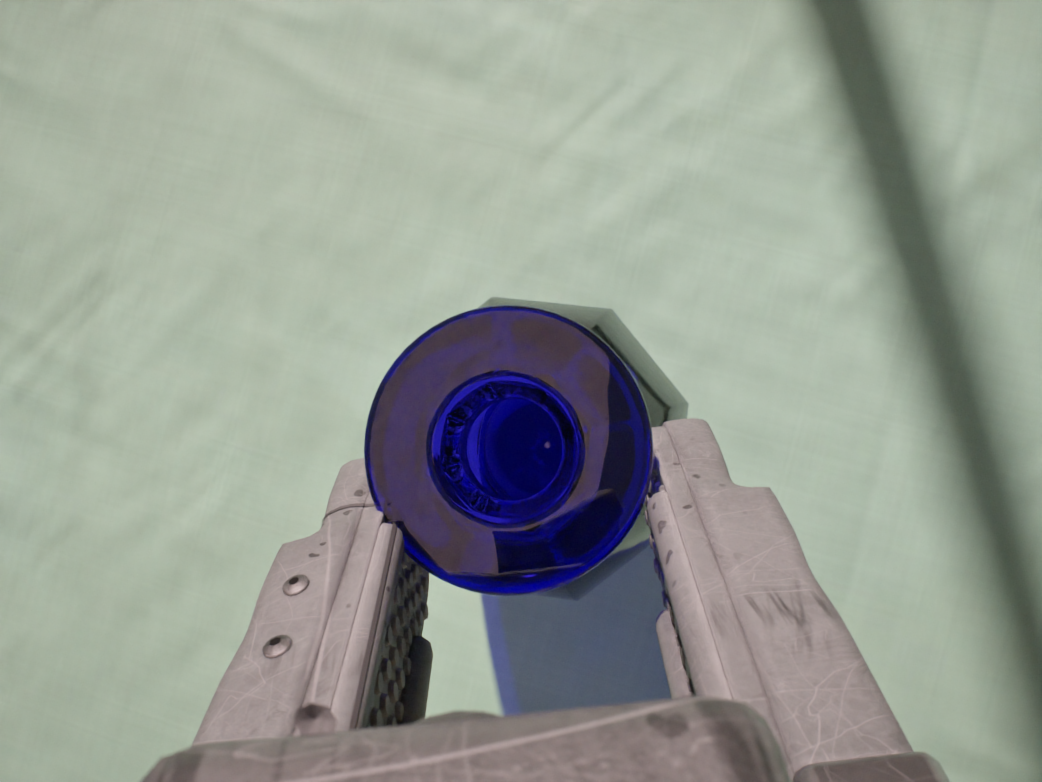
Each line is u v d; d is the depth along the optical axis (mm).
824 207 233
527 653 234
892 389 228
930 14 233
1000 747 220
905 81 233
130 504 248
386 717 99
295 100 251
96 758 244
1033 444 224
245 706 80
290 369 246
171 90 255
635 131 240
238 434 246
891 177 232
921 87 232
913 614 224
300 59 251
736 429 232
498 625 235
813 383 230
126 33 258
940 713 222
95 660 246
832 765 63
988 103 230
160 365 250
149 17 257
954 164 230
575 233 240
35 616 249
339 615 92
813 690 72
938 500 225
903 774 61
